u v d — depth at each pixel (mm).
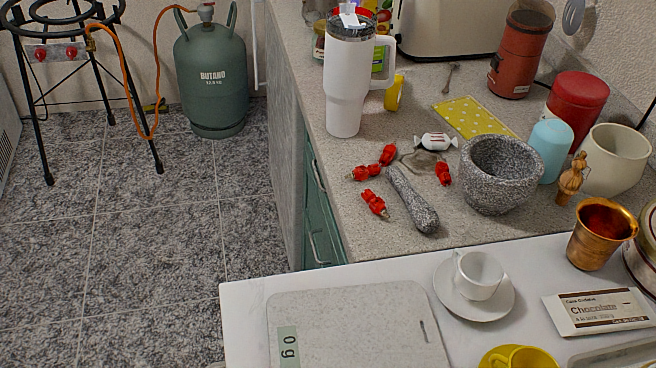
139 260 1902
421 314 719
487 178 816
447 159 988
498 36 1230
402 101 1119
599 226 811
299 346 676
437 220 830
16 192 2115
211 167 2280
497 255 825
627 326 728
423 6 1147
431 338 693
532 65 1088
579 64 1160
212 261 1915
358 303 727
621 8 1073
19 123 2308
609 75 1125
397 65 1224
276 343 677
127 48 2367
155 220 2044
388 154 956
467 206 900
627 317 734
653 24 1001
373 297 735
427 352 678
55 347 1644
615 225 791
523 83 1112
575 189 876
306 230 1530
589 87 959
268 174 2266
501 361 638
